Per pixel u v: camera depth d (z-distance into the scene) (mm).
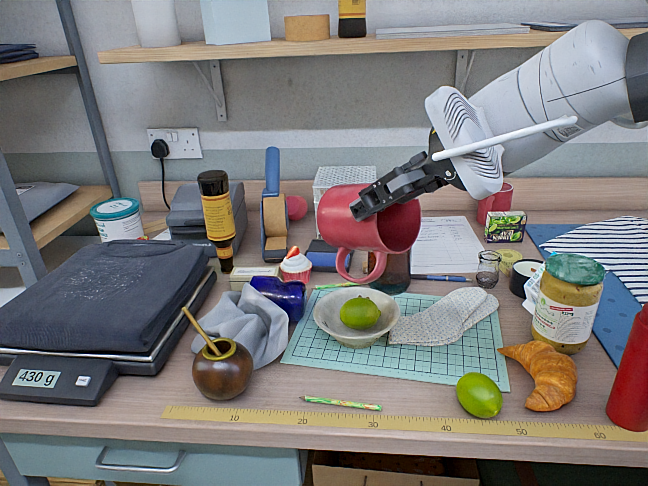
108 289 812
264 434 652
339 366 751
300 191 1312
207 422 665
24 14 1185
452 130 347
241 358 677
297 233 1208
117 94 1257
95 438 740
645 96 292
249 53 953
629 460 605
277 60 1176
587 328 724
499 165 355
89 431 687
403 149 1249
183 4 1137
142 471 705
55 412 695
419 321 821
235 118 1256
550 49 328
